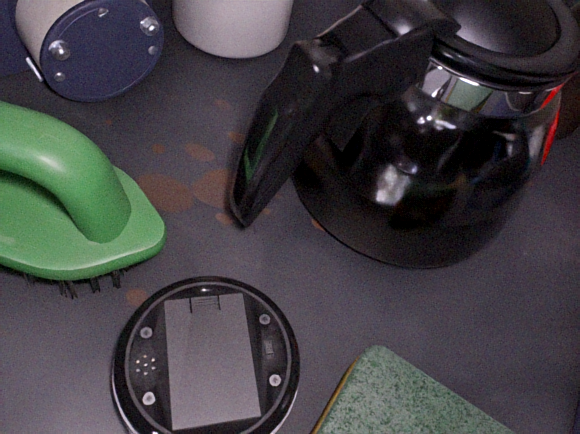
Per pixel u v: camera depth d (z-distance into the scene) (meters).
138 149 0.295
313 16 0.397
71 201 0.196
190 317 0.215
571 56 0.205
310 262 0.274
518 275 0.294
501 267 0.295
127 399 0.193
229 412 0.197
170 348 0.206
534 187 0.337
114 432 0.212
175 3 0.338
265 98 0.191
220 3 0.314
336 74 0.180
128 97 0.316
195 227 0.273
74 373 0.222
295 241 0.280
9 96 0.299
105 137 0.295
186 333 0.211
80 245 0.216
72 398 0.216
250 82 0.343
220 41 0.336
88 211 0.202
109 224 0.214
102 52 0.280
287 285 0.264
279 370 0.209
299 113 0.185
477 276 0.289
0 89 0.301
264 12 0.324
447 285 0.282
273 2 0.322
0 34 0.284
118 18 0.269
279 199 0.293
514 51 0.199
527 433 0.243
